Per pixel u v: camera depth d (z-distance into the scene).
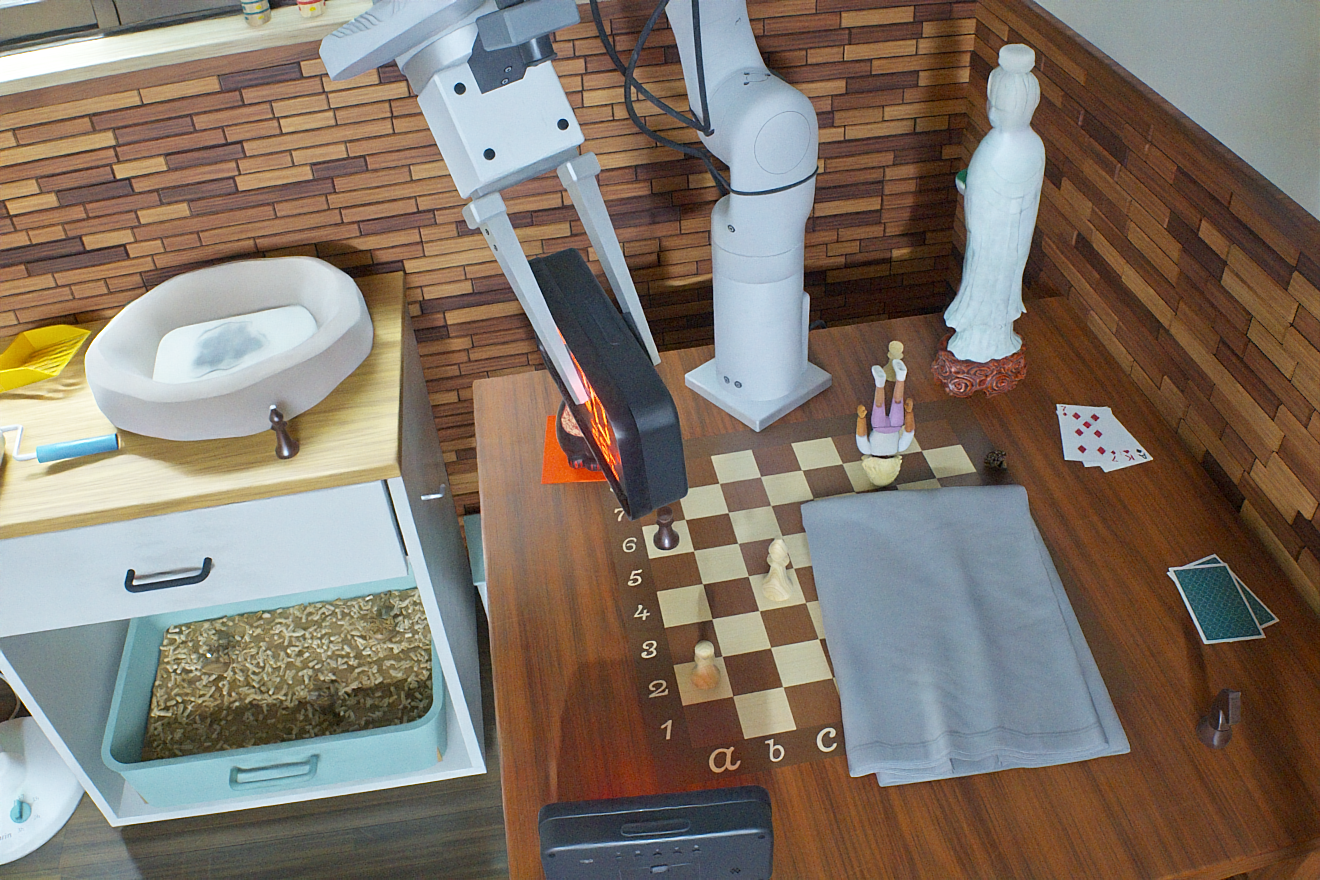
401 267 1.531
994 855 0.764
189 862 1.559
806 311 1.139
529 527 1.049
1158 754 0.817
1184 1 0.984
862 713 0.845
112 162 1.356
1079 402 1.149
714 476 1.090
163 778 1.520
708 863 0.730
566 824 0.718
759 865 0.737
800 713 0.870
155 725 1.632
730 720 0.869
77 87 1.276
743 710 0.876
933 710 0.846
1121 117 1.123
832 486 1.070
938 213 1.629
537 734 0.868
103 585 1.247
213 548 1.242
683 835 0.708
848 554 0.988
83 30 1.355
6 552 1.190
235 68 1.304
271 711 1.653
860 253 1.656
